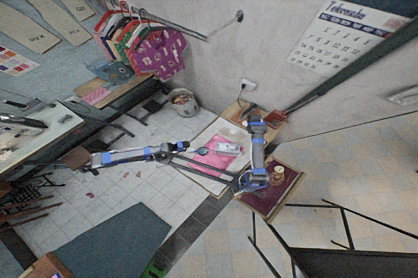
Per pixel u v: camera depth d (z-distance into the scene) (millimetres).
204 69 1026
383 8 326
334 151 1708
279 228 1397
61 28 937
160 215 1452
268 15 474
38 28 868
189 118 1912
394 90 468
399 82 440
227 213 1453
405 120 1870
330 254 611
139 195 1530
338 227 1395
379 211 1448
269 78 741
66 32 968
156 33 703
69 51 1059
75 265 705
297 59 556
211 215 1447
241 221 1424
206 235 1379
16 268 1189
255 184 497
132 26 639
